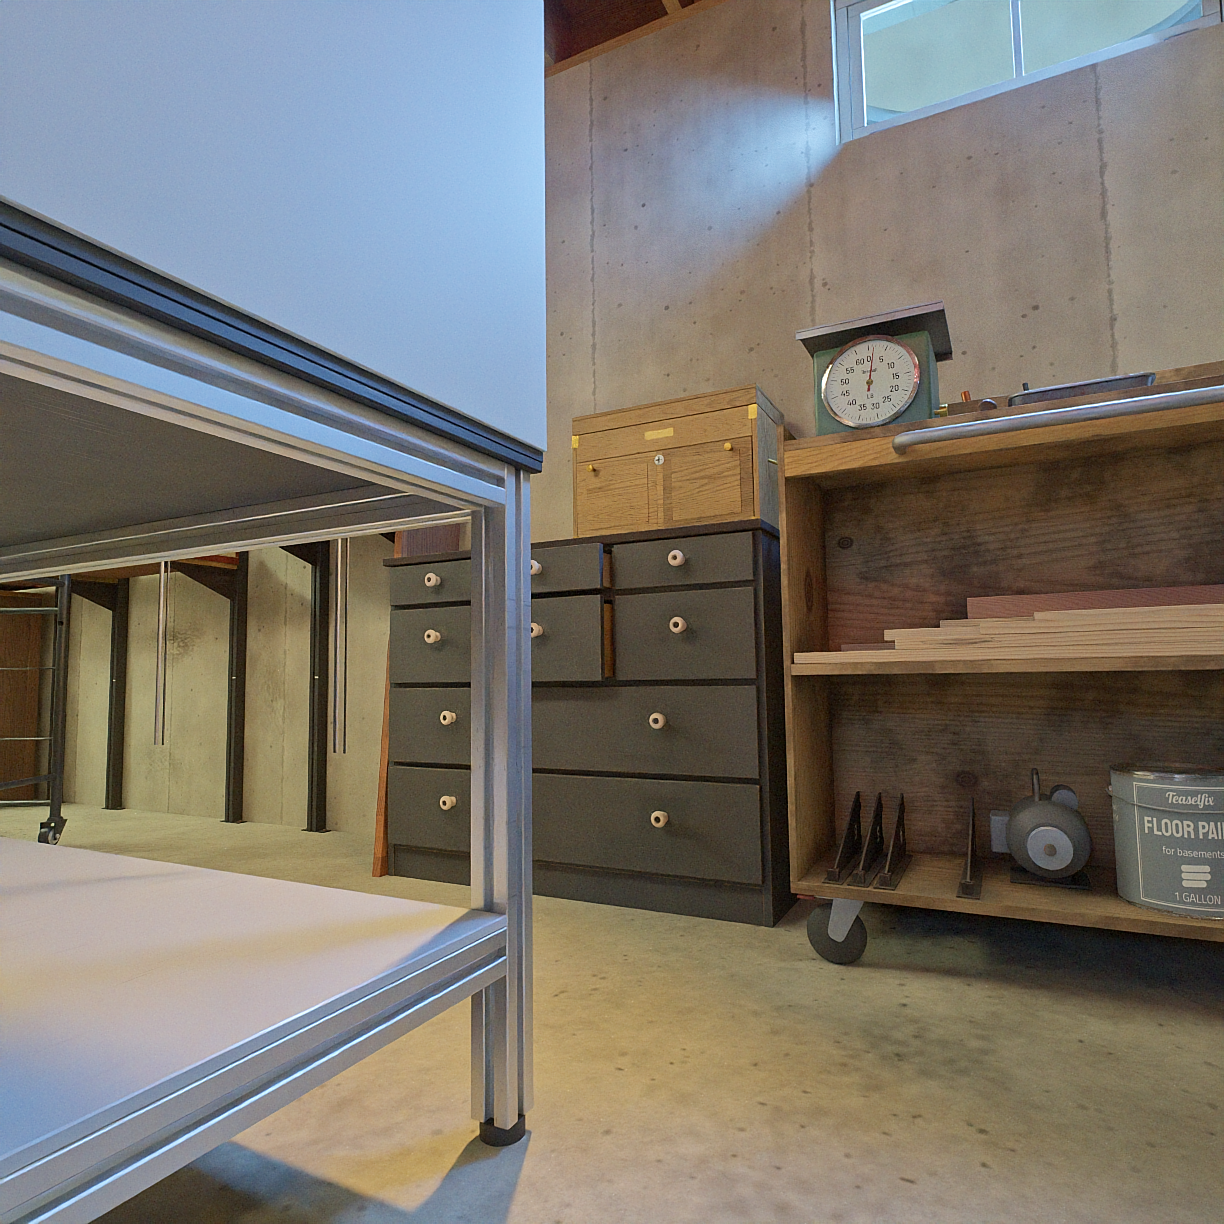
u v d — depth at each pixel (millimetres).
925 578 1493
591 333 2174
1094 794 1345
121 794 3013
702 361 2014
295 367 588
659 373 2069
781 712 1604
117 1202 456
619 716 1634
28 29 429
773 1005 1133
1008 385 1681
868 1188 728
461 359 761
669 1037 1038
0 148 414
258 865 2043
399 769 1898
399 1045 1026
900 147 1818
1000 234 1707
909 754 1486
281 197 577
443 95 756
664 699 1590
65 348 453
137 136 482
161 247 492
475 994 823
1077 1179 736
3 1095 467
